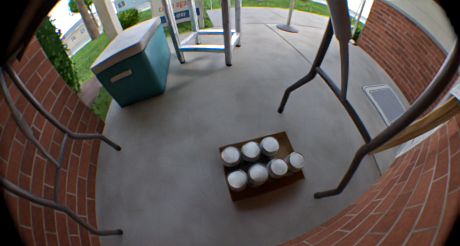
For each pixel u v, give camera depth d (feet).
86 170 1.384
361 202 1.135
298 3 9.337
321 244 0.787
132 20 6.112
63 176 0.838
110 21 2.057
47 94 0.646
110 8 1.810
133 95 2.215
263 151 1.463
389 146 1.214
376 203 0.817
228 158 1.397
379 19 2.392
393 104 2.327
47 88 0.630
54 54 1.039
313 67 1.103
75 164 1.161
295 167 1.311
